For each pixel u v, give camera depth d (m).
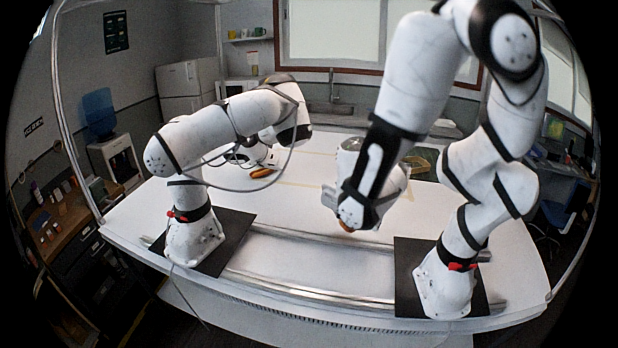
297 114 0.595
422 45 0.248
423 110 0.303
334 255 0.708
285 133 0.605
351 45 2.060
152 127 2.196
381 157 0.351
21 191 0.693
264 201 0.958
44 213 0.837
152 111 2.159
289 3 1.976
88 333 0.742
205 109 0.537
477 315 0.421
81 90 1.263
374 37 1.968
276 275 0.643
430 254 0.538
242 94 0.539
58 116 0.526
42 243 0.602
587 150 1.268
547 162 1.508
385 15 1.802
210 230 0.674
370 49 2.035
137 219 0.826
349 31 1.997
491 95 0.296
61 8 0.302
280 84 0.600
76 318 0.763
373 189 0.388
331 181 1.087
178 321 1.191
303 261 0.689
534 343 0.579
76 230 0.824
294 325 1.050
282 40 2.129
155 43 1.975
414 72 0.274
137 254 0.670
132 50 1.708
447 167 0.411
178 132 0.499
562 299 0.716
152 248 0.658
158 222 0.822
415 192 0.991
